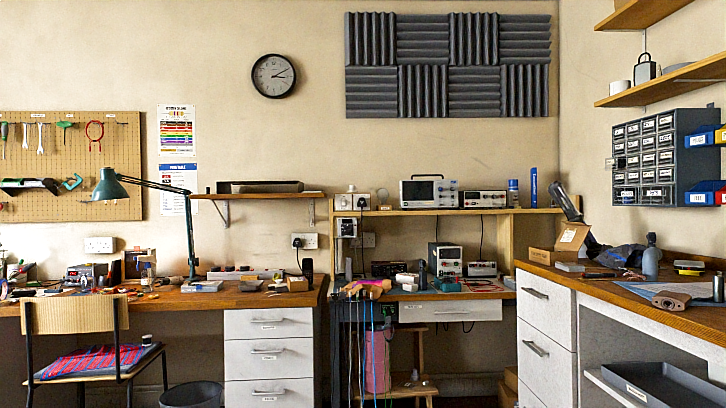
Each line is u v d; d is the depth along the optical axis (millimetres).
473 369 2515
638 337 1370
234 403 1826
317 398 2046
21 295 1988
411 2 2475
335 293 1784
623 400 1170
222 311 2441
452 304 1891
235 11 2427
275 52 2440
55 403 2182
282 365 1834
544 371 1561
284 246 2454
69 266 2398
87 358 1921
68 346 2280
